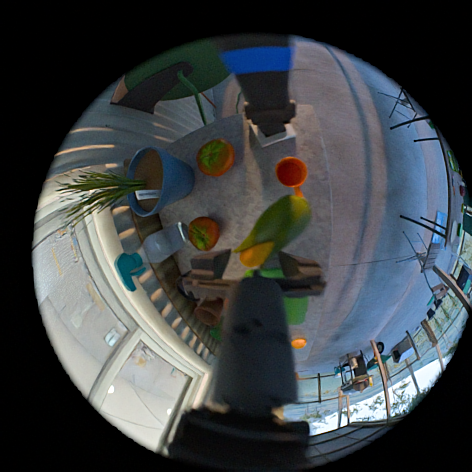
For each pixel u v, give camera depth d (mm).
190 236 322
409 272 1068
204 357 532
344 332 1773
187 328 479
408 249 957
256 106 98
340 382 4325
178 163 216
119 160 195
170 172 187
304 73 357
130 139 198
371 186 838
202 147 216
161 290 388
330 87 403
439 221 551
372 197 881
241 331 85
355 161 780
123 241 257
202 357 524
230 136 241
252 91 66
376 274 1210
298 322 341
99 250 184
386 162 661
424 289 1080
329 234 312
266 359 57
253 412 53
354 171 827
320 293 142
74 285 96
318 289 140
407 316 1433
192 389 389
